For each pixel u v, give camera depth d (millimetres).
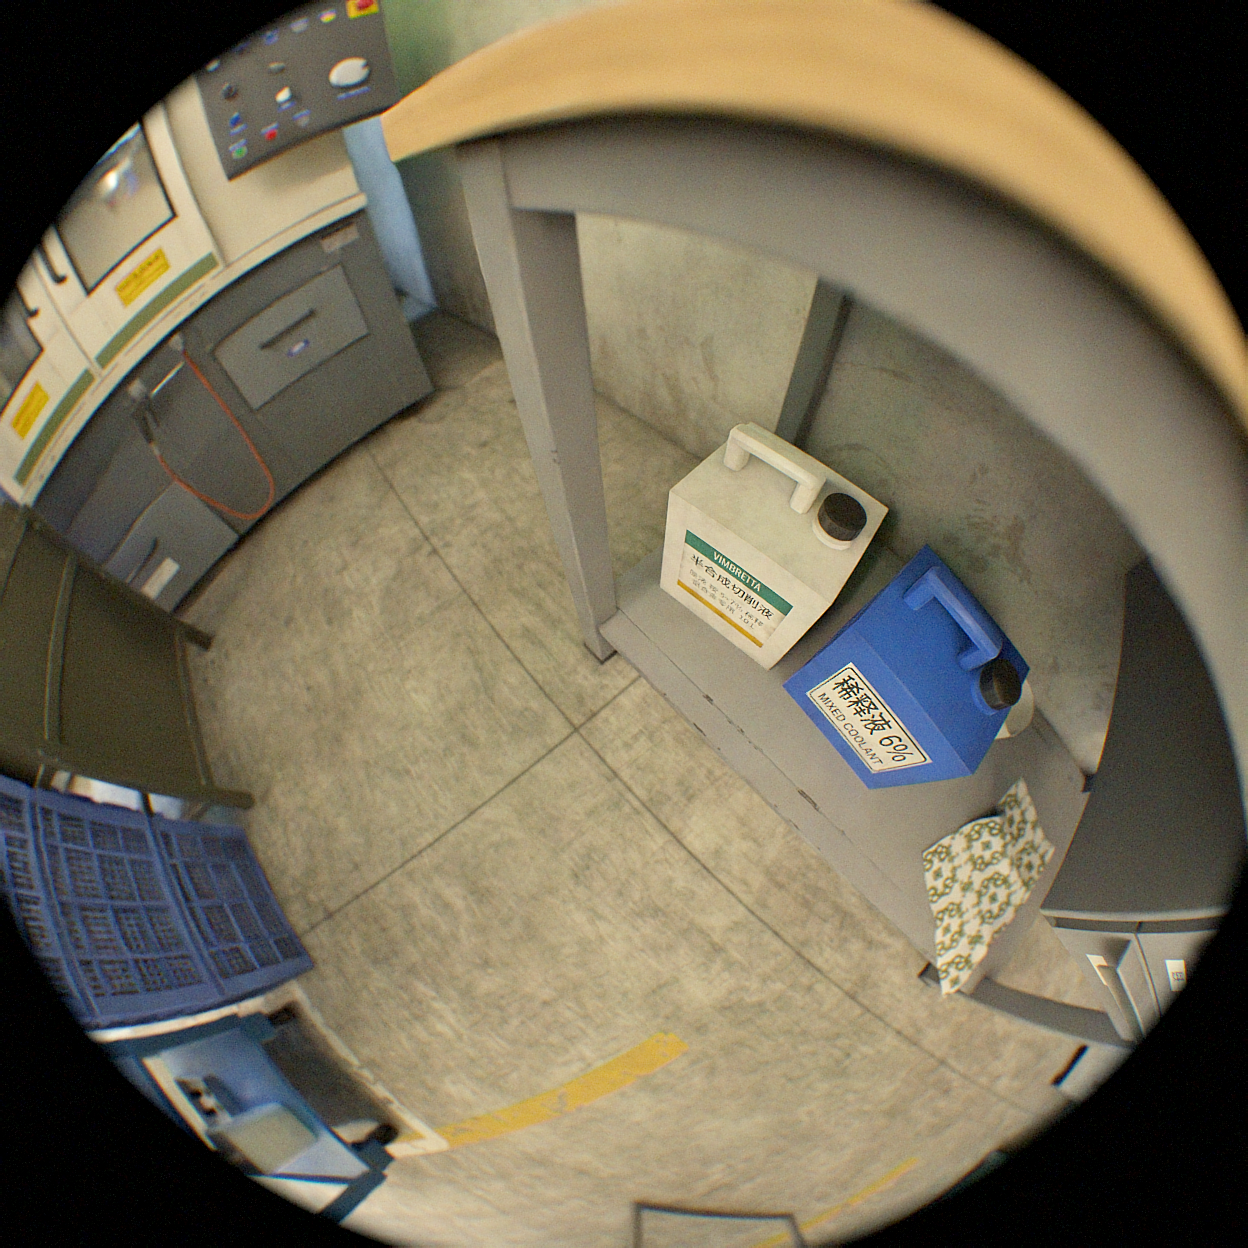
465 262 1205
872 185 54
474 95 64
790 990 526
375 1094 364
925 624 400
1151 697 154
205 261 377
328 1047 417
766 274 547
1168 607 166
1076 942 102
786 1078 413
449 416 1226
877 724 447
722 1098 404
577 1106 408
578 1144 341
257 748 763
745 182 78
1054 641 485
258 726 789
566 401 300
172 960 219
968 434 461
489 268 202
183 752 561
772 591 483
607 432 1141
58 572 315
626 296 834
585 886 654
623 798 727
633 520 997
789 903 615
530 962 583
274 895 600
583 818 713
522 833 701
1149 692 160
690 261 635
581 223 726
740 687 631
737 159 72
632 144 86
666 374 947
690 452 1094
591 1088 436
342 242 631
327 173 439
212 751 751
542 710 807
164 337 433
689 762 752
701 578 588
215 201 285
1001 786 507
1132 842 99
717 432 959
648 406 1097
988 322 59
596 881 658
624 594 709
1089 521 337
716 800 717
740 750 588
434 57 340
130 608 570
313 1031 433
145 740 456
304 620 917
